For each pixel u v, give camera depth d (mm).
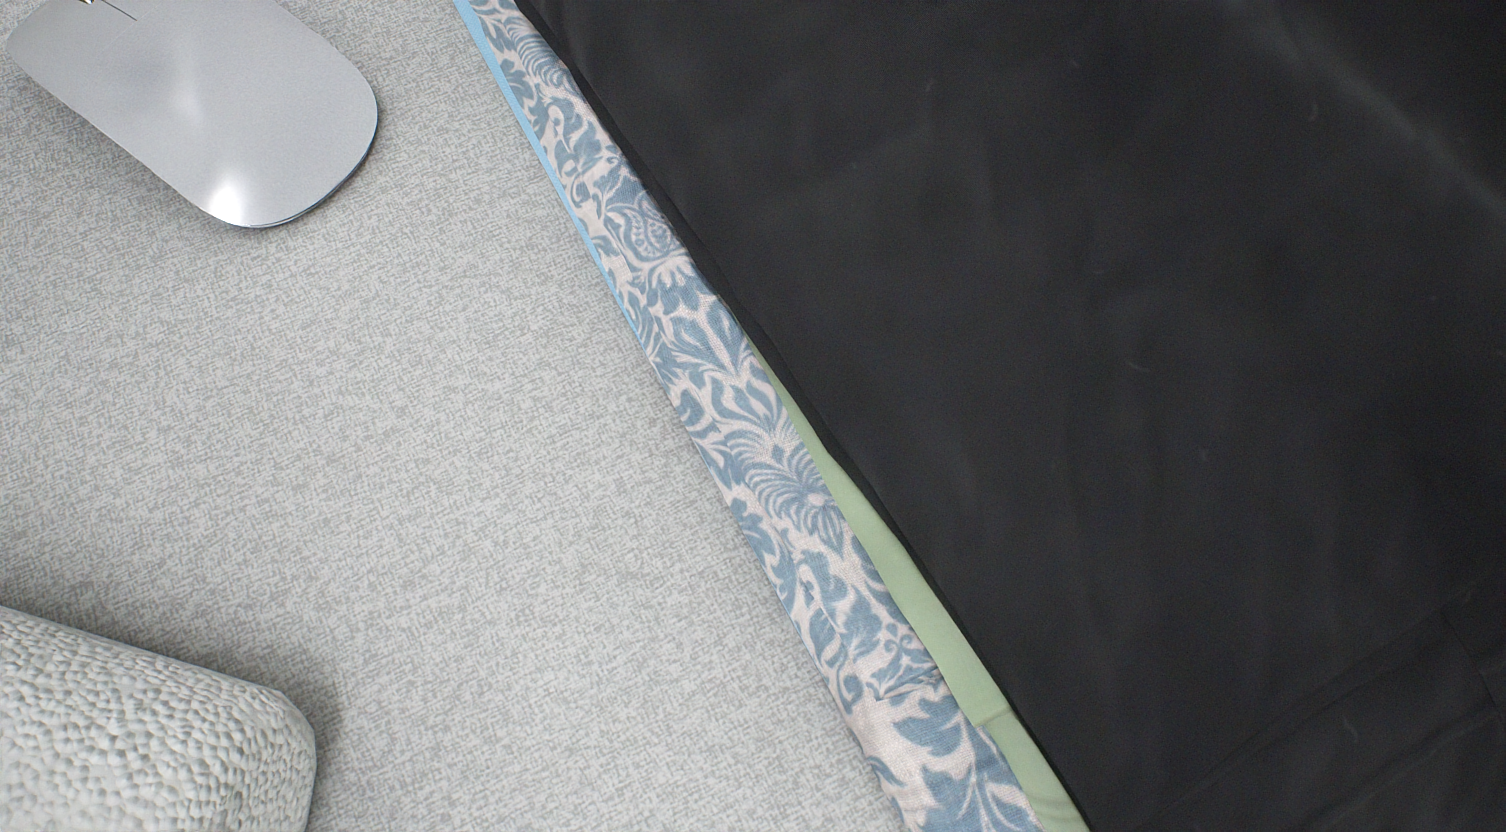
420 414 308
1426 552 268
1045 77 322
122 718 216
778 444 287
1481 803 268
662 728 272
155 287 325
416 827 264
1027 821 255
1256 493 269
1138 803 240
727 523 294
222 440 305
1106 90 317
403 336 318
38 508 298
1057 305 290
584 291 324
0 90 356
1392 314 277
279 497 298
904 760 261
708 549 291
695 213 297
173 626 284
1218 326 290
